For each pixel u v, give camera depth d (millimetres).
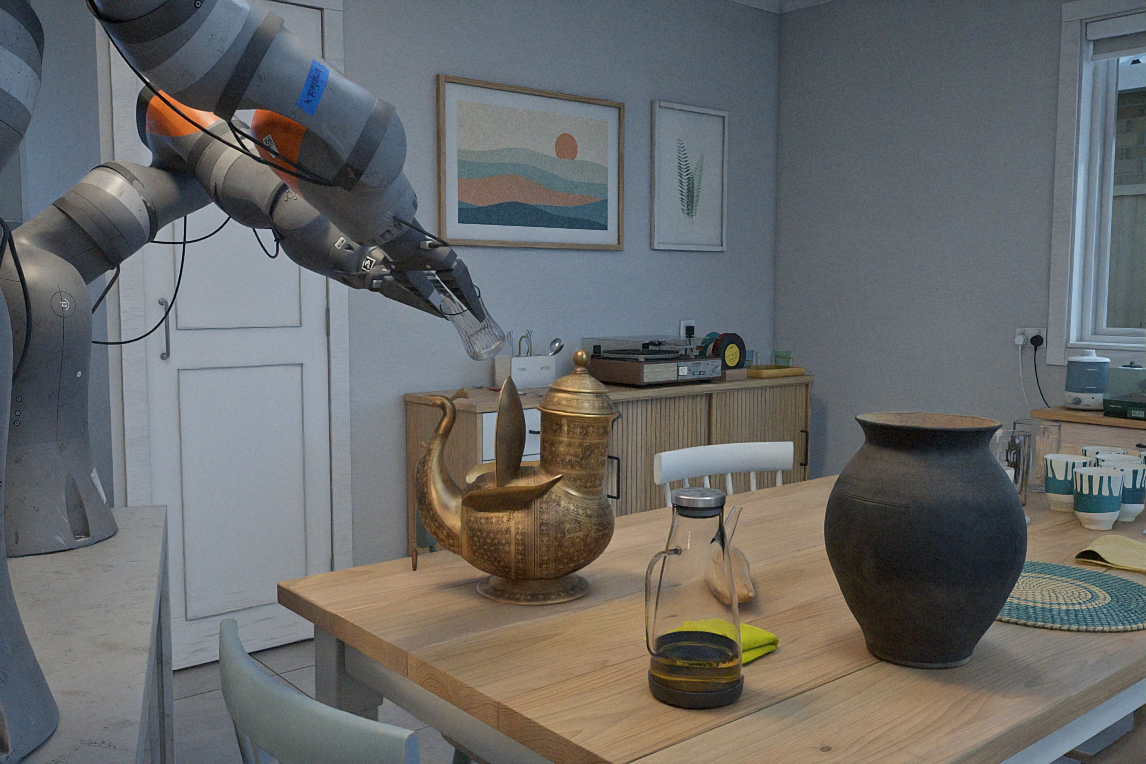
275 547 3259
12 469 1474
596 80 3962
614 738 949
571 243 3910
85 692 976
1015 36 3793
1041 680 1091
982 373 3968
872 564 1094
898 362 4250
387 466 3495
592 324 4039
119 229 1602
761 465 2401
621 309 4132
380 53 3365
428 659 1148
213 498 3119
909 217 4173
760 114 4584
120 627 1161
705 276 4432
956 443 1090
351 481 3411
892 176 4222
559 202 3874
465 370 3670
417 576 1476
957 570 1059
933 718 994
